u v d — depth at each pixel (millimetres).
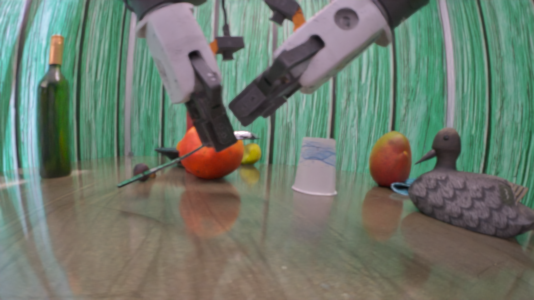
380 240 166
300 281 117
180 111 884
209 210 242
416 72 564
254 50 741
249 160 706
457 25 409
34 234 149
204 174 395
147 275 118
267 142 799
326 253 148
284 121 764
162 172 499
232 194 318
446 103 543
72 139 703
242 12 719
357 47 139
